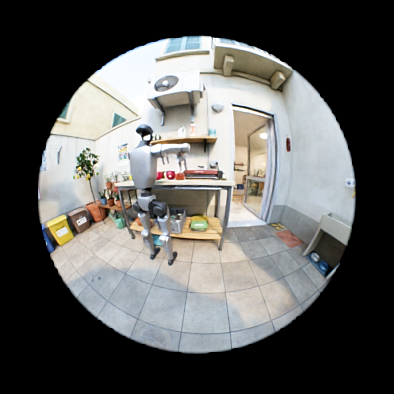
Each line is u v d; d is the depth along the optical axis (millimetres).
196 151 1170
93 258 502
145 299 352
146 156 475
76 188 880
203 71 672
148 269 647
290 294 230
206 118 1020
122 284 405
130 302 283
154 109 992
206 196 1336
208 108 951
